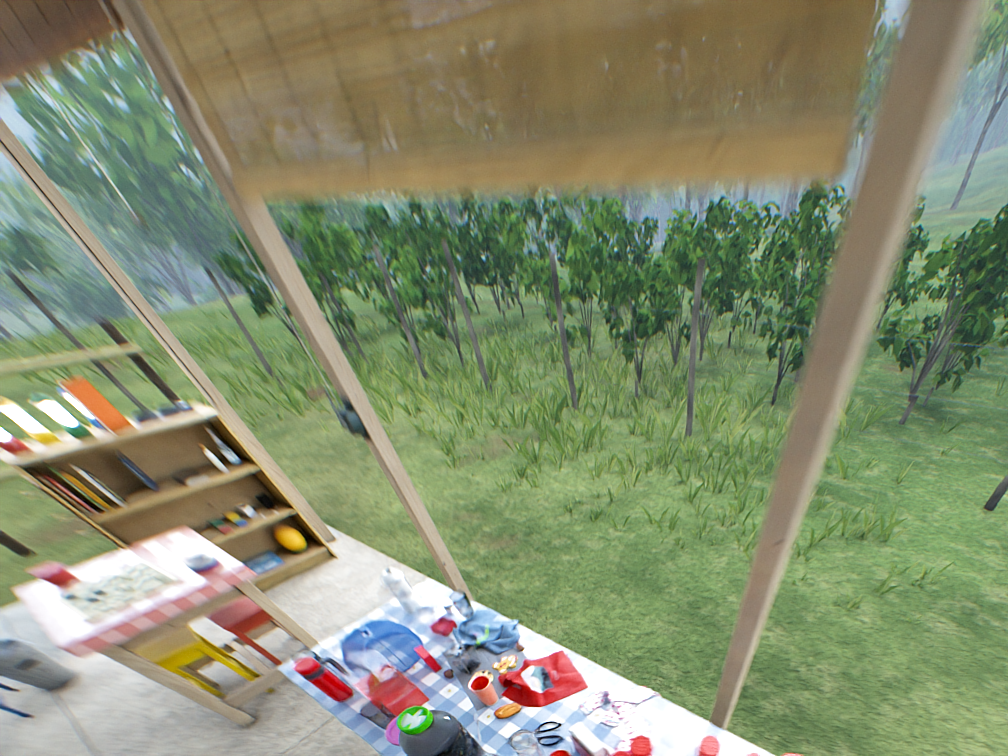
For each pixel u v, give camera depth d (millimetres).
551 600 2857
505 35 610
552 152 669
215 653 1995
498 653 1414
